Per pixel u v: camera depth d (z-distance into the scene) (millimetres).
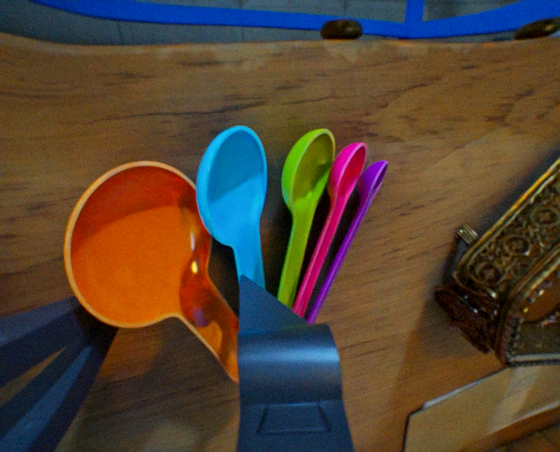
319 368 62
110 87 107
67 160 111
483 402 312
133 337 151
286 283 154
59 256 124
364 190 143
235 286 158
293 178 115
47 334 88
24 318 92
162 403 175
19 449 87
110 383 158
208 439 201
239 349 63
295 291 164
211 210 119
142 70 108
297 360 63
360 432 260
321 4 904
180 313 130
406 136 155
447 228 192
